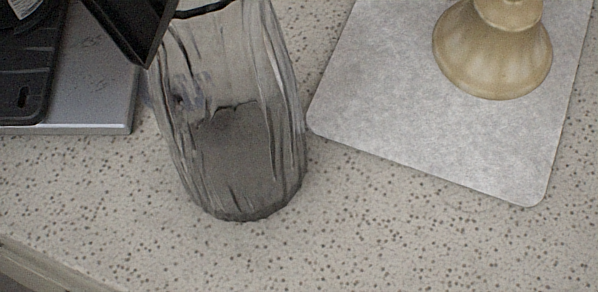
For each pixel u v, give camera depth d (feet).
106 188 1.431
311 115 1.464
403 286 1.323
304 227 1.380
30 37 1.498
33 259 1.786
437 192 1.398
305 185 1.416
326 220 1.384
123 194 1.424
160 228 1.391
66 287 2.205
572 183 1.393
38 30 1.505
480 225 1.366
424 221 1.375
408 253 1.350
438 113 1.454
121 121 1.439
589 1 1.558
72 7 1.567
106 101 1.460
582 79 1.491
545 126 1.432
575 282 1.310
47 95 1.458
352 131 1.445
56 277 2.023
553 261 1.329
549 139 1.420
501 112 1.450
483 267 1.331
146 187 1.429
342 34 1.544
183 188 1.424
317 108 1.470
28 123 1.433
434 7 1.565
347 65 1.510
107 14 0.779
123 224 1.397
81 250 1.378
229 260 1.359
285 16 1.587
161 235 1.385
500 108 1.453
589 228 1.353
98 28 1.539
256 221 1.389
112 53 1.509
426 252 1.349
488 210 1.378
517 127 1.434
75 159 1.461
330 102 1.475
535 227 1.359
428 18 1.553
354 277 1.335
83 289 1.930
